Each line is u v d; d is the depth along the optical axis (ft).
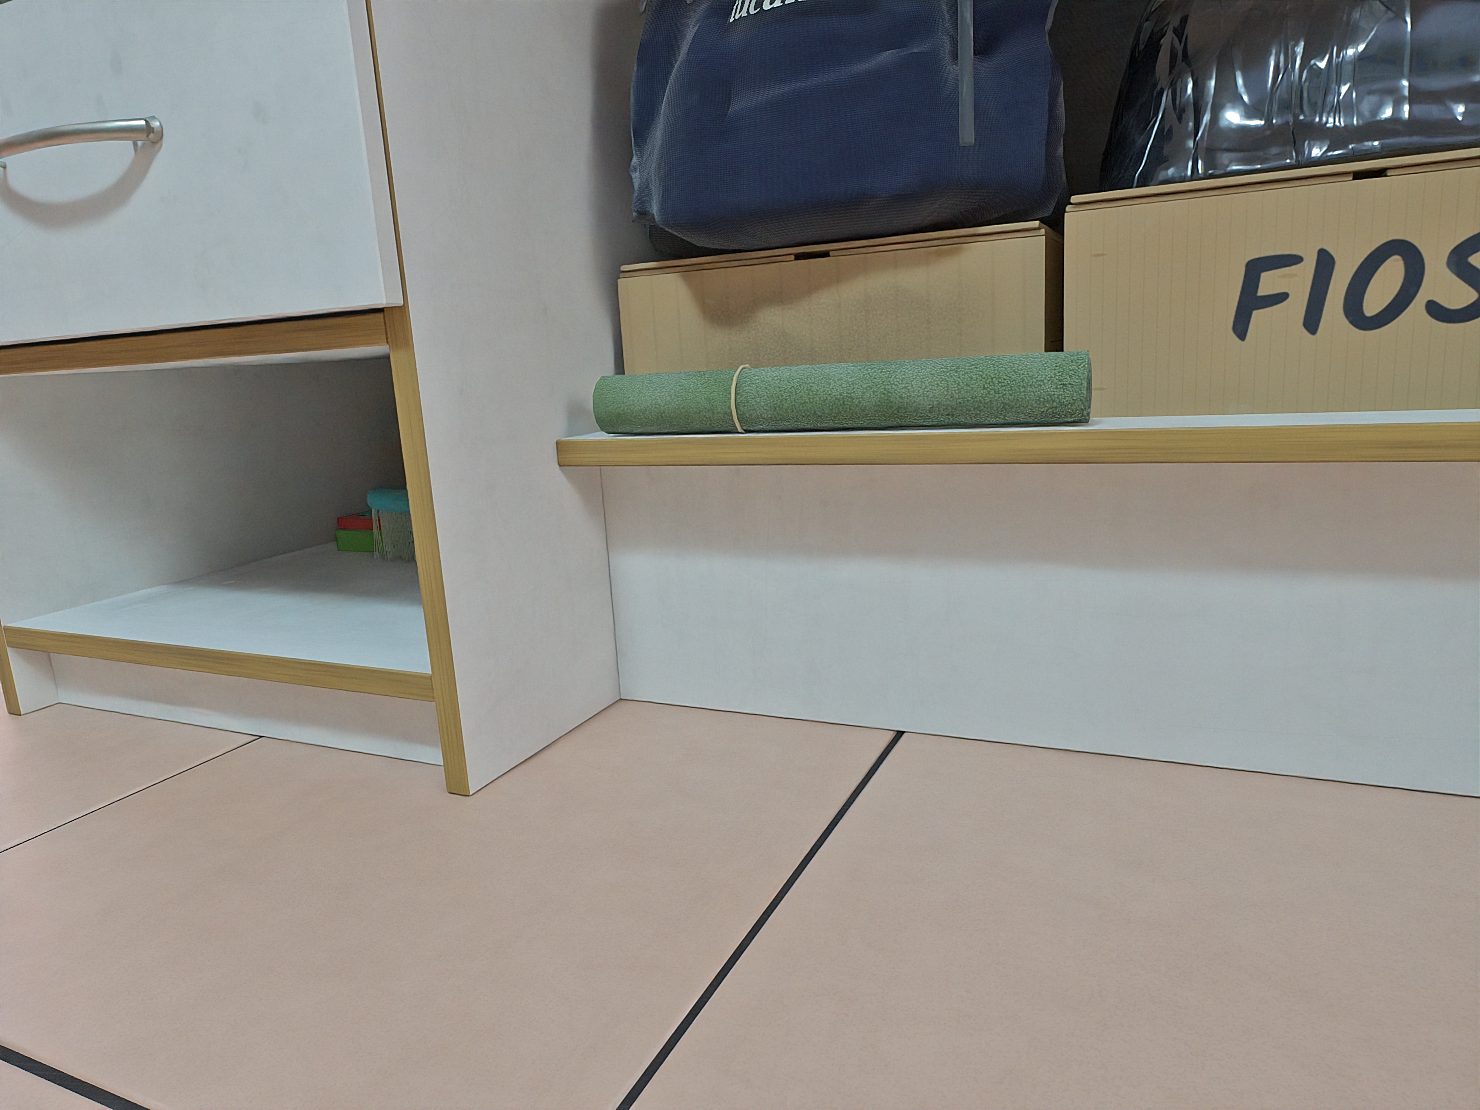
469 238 1.851
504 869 1.624
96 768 2.164
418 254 1.733
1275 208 1.650
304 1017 1.280
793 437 1.877
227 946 1.452
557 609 2.146
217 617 2.439
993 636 1.959
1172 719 1.845
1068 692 1.919
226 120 1.728
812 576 2.102
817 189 1.887
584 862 1.630
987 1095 1.079
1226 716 1.803
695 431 2.021
